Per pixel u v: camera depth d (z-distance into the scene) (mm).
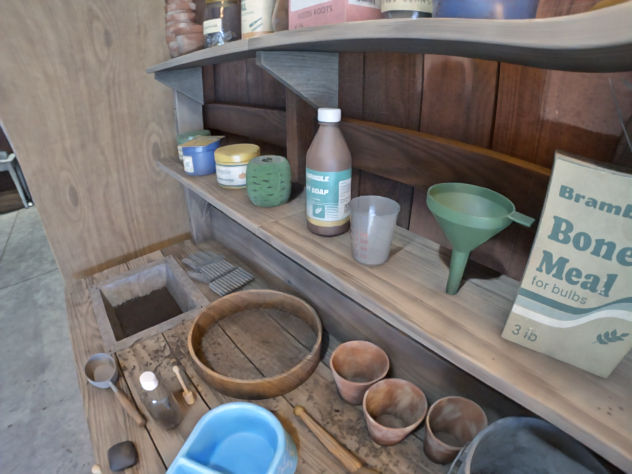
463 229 316
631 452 203
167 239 1258
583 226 233
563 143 382
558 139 386
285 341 788
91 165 948
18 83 718
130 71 911
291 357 743
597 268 234
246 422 550
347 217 525
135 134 1018
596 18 145
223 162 688
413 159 551
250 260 1030
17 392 1414
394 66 559
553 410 237
